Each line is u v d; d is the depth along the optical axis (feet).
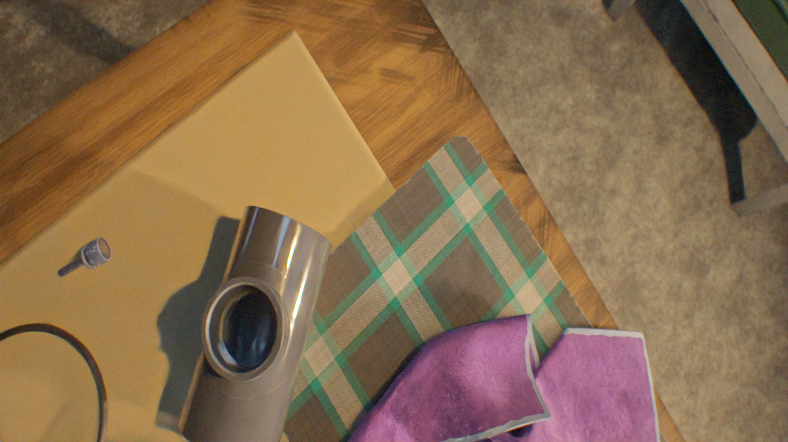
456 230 1.231
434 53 1.336
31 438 1.036
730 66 3.757
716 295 4.156
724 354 4.056
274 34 1.294
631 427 1.174
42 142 1.168
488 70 4.339
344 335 1.148
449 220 1.235
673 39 4.644
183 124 1.216
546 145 4.255
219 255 1.161
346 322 1.155
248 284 0.863
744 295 4.187
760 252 4.290
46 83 3.864
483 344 1.133
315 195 1.218
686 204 4.299
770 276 4.254
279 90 1.263
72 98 1.198
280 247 0.949
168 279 1.137
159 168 1.187
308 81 1.277
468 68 4.320
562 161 4.242
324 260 1.034
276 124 1.243
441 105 1.307
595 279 4.058
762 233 4.331
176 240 1.157
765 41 3.671
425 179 1.249
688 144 4.426
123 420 1.065
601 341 1.208
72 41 3.960
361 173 1.243
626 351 1.217
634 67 4.526
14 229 1.120
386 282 1.185
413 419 1.094
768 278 4.248
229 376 0.826
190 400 0.912
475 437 1.052
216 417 0.874
